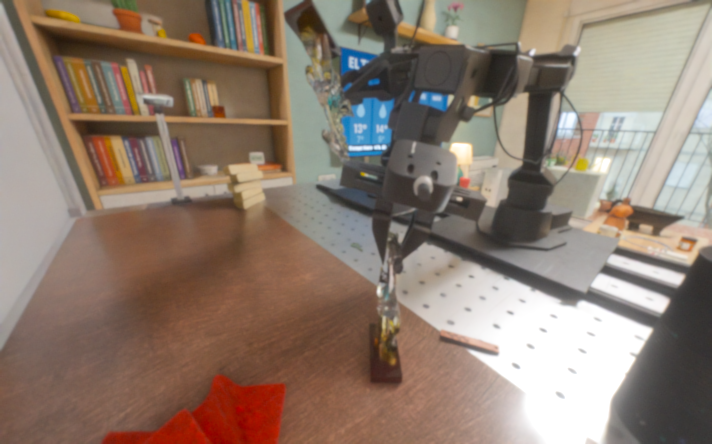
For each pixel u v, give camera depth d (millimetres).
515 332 396
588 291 475
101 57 1140
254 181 944
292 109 1727
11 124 579
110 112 1086
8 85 619
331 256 598
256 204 943
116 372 313
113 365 321
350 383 309
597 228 1787
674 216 1582
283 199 1016
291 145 1500
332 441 252
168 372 315
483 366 337
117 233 677
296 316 412
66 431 253
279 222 785
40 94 1084
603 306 465
